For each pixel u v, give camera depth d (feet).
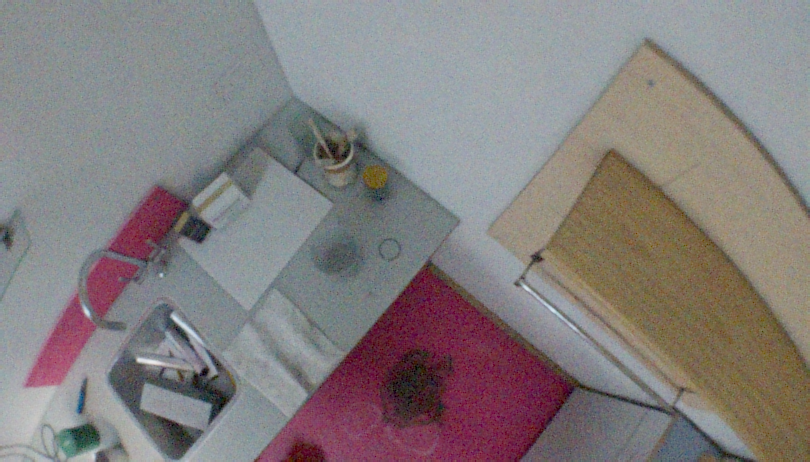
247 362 3.049
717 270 1.136
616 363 2.413
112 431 2.856
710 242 1.164
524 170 1.969
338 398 5.688
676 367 1.059
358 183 3.442
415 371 5.781
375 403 5.664
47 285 2.284
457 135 2.180
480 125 1.920
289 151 3.539
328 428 5.566
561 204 1.854
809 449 0.877
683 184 1.109
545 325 4.131
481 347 5.858
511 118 1.681
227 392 3.490
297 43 2.573
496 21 1.238
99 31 1.554
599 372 4.034
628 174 1.233
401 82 2.103
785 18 0.433
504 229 2.667
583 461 3.804
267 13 2.440
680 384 2.371
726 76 0.728
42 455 2.694
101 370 3.011
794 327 0.998
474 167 2.363
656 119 1.004
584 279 1.142
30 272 2.050
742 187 0.890
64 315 2.594
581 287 1.171
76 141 1.899
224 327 3.129
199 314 3.158
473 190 2.659
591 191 1.216
